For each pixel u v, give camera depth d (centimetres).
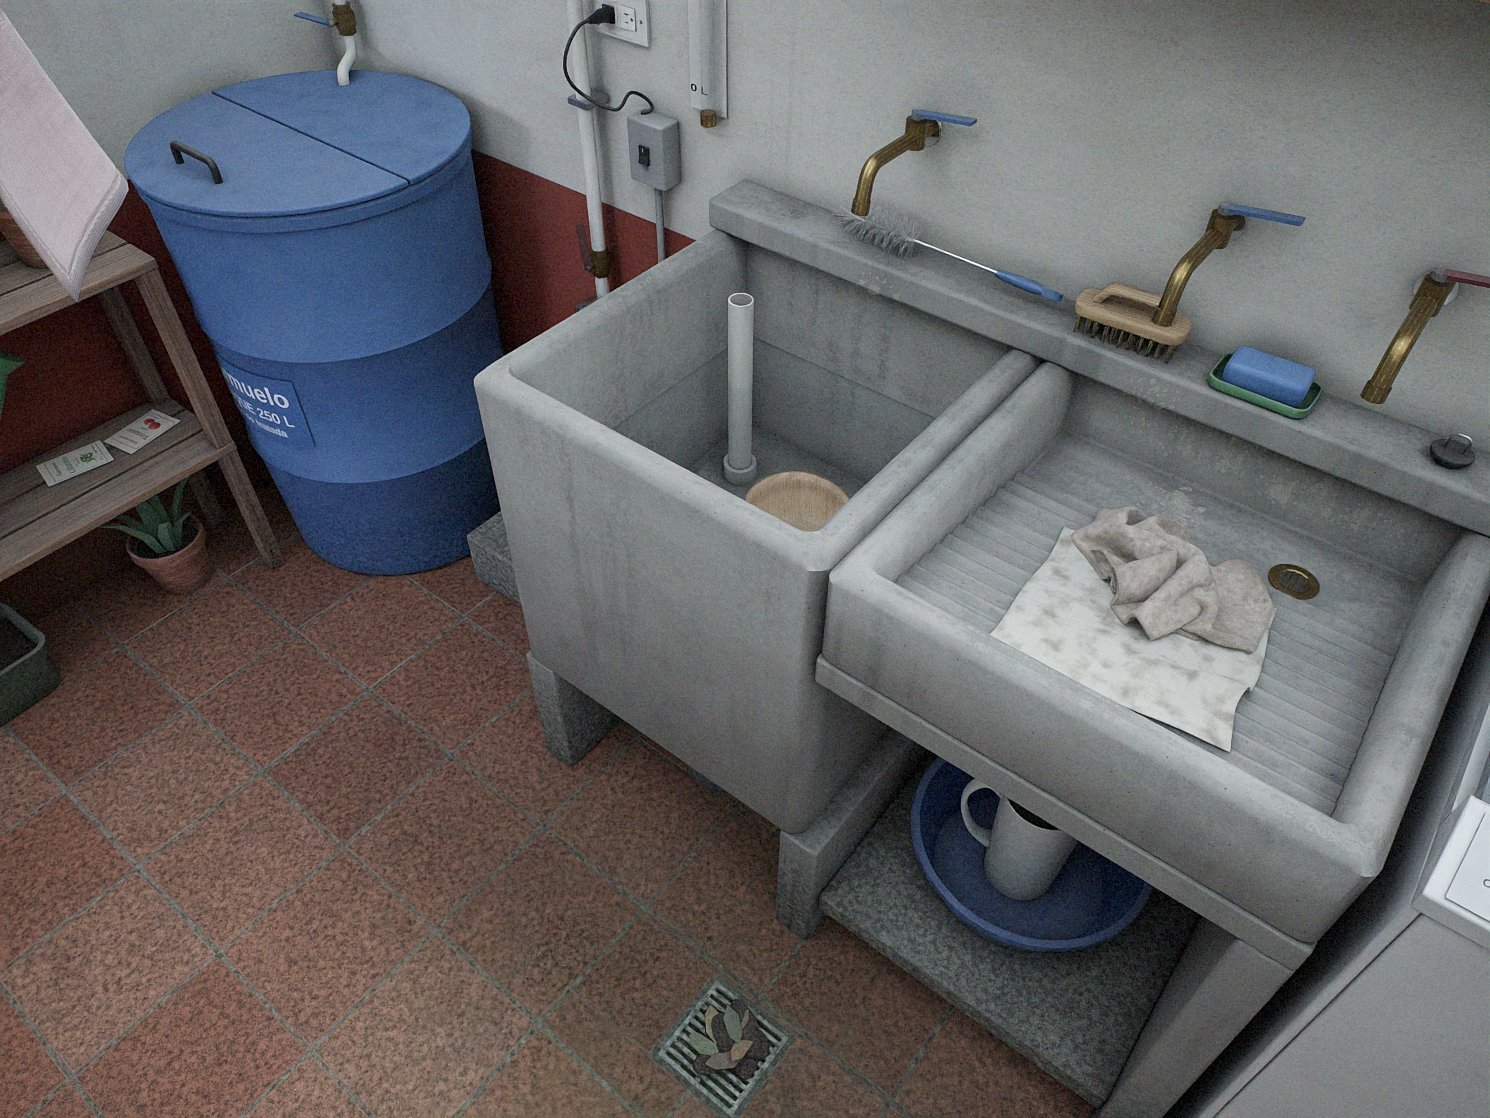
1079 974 161.6
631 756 206.1
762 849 192.2
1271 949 105.6
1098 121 131.8
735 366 172.4
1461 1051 95.6
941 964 162.5
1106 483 147.8
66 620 229.9
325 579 239.2
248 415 212.3
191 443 216.3
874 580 115.9
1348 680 119.7
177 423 220.9
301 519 232.9
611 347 158.0
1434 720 104.1
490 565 230.3
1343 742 111.3
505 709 214.1
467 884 186.8
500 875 188.3
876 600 114.9
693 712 157.1
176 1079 163.5
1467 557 119.7
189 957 177.2
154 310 191.8
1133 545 126.8
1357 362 128.6
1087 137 133.8
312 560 243.4
